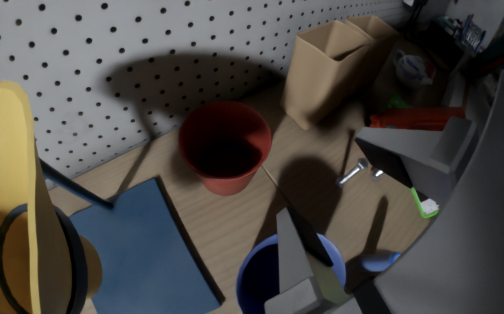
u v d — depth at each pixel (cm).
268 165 26.3
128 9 15.5
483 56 14.6
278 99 32.8
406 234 17.4
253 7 21.8
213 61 25.3
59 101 17.8
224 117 23.2
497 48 9.1
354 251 18.1
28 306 5.1
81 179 26.2
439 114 15.1
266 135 19.4
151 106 25.6
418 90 32.7
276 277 17.6
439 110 15.8
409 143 5.2
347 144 27.0
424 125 17.0
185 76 24.9
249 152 25.4
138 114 25.4
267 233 21.1
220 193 23.0
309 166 25.6
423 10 55.7
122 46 17.9
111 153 27.8
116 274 17.9
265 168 26.1
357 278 15.9
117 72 19.6
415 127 18.2
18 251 7.6
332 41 27.1
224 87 30.1
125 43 17.8
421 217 18.1
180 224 22.4
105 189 25.3
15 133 6.6
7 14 9.2
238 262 19.4
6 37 10.3
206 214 23.0
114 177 26.3
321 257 6.3
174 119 29.7
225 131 25.1
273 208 22.9
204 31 21.4
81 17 13.7
